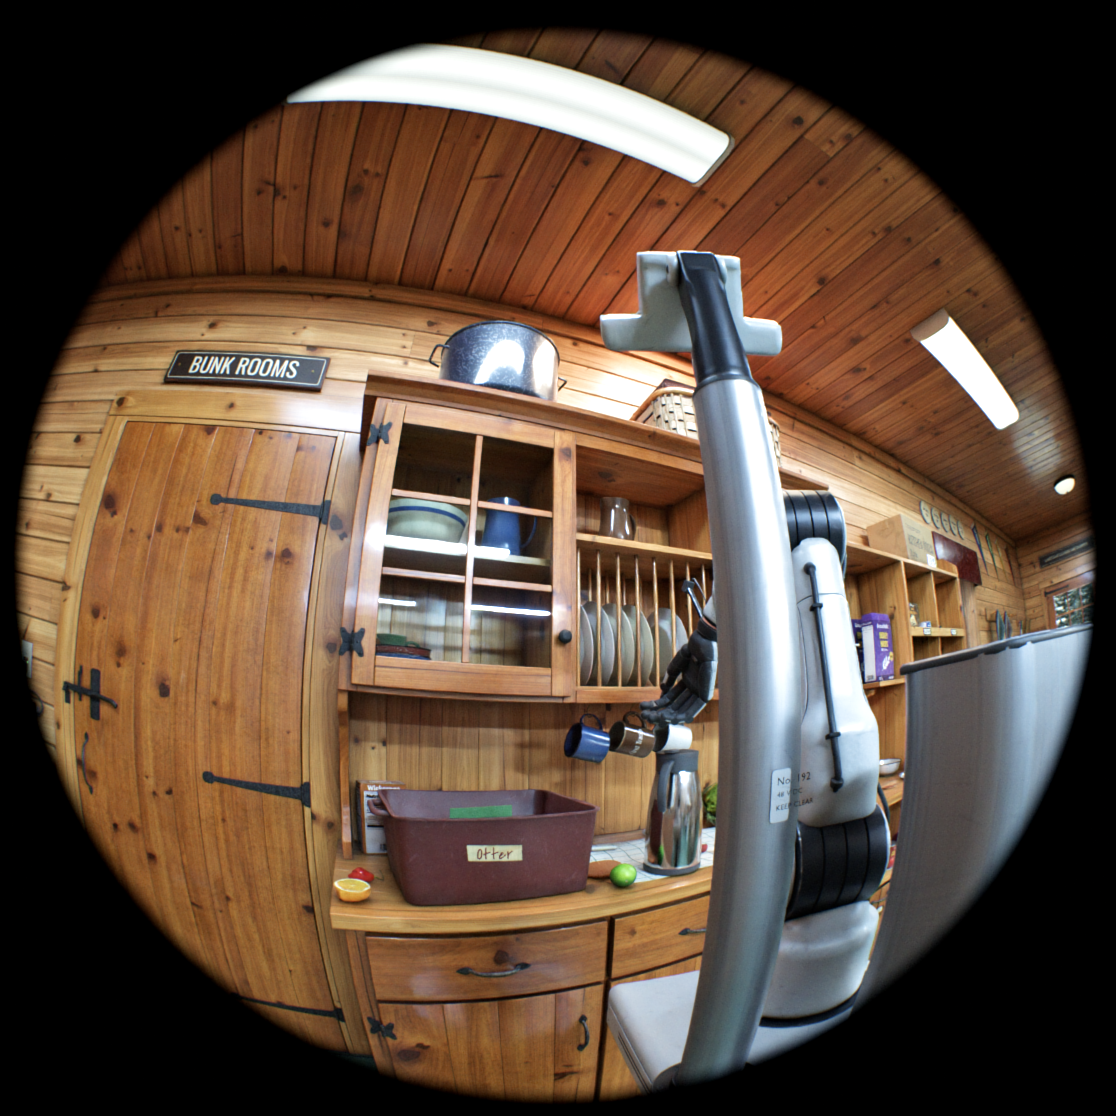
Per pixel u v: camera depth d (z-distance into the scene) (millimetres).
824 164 897
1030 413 1738
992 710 145
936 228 947
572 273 1548
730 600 279
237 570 1142
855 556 1790
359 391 1425
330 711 1153
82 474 970
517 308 1724
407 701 1242
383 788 1053
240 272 1312
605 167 1081
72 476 948
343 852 909
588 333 1817
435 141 956
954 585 2134
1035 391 1538
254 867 932
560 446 1232
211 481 1160
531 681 1050
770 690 252
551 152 1029
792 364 1936
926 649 1957
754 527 279
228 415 1216
